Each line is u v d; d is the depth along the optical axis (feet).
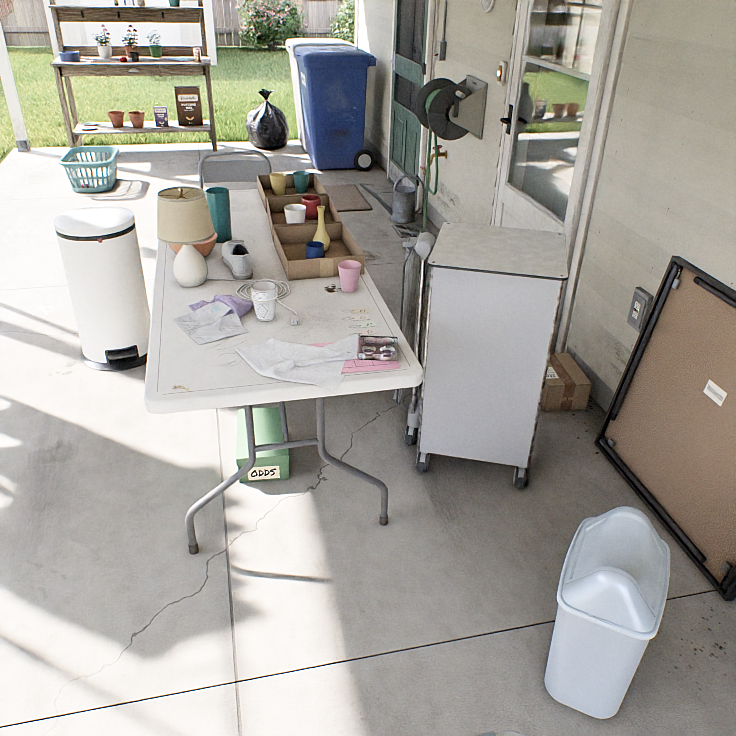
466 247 7.746
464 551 7.630
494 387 7.970
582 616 5.368
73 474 8.582
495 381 7.927
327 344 6.619
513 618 6.870
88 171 19.146
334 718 5.923
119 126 21.644
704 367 7.604
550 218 10.902
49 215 16.845
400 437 9.413
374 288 7.790
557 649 5.780
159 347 6.511
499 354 7.737
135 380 10.491
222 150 22.792
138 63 20.221
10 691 6.063
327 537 7.762
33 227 16.097
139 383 10.421
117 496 8.257
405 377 6.185
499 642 6.624
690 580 7.352
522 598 7.088
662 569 5.723
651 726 5.932
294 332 6.836
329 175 20.524
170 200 7.080
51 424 9.470
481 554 7.598
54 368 10.731
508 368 7.803
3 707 5.934
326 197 9.938
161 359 6.321
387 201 18.483
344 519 8.017
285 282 7.829
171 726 5.826
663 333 8.256
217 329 6.806
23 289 13.174
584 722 5.948
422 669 6.352
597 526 5.985
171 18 21.296
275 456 8.371
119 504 8.139
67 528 7.782
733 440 7.177
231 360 6.337
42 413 9.688
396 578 7.275
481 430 8.317
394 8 17.887
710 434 7.482
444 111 13.114
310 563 7.424
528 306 7.367
